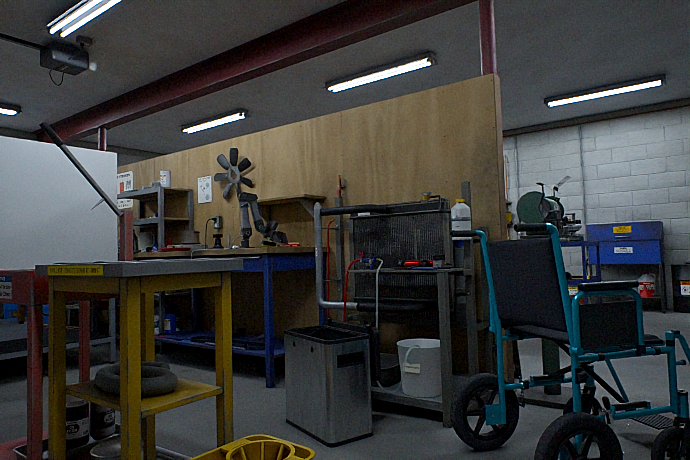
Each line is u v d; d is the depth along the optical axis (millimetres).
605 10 3803
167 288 1438
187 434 2315
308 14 3724
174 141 7650
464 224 2528
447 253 2682
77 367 3845
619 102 6274
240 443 1484
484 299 2807
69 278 1544
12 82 4943
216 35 4031
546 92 5779
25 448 1839
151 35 3995
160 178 4522
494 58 2921
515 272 1840
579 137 6932
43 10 3547
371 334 2287
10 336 3863
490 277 2023
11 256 3402
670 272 6245
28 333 1656
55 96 5400
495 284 1984
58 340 1615
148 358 1870
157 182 4709
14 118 6176
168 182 4512
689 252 6131
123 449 1328
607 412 1607
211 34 4010
